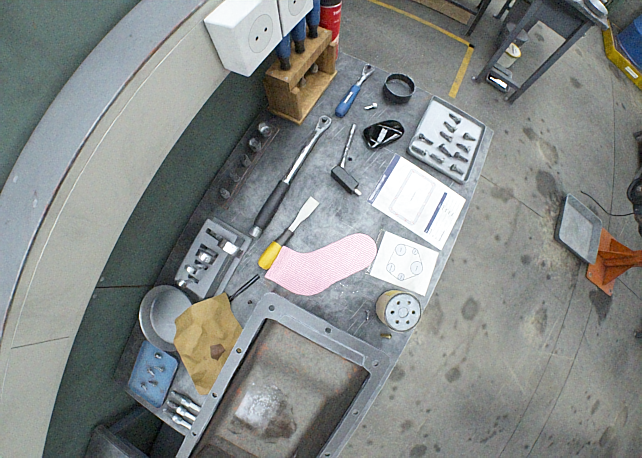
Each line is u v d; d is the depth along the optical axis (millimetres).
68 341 249
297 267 558
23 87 152
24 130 174
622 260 1229
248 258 563
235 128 591
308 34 498
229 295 548
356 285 557
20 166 177
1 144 155
